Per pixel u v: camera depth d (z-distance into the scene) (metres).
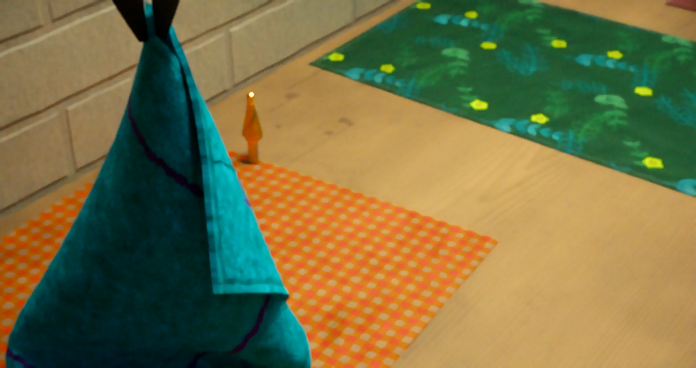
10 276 0.863
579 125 1.081
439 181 0.990
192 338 0.699
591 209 0.951
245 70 1.151
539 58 1.215
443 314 0.825
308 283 0.856
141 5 0.577
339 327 0.810
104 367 0.740
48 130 0.950
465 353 0.786
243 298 0.677
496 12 1.328
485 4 1.350
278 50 1.187
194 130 0.621
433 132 1.069
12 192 0.939
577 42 1.253
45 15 0.906
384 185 0.984
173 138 0.615
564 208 0.952
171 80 0.603
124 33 0.987
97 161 1.012
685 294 0.847
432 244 0.903
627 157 1.027
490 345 0.794
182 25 1.048
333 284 0.855
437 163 1.018
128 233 0.650
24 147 0.933
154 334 0.703
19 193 0.946
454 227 0.925
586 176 0.999
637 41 1.256
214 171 0.617
